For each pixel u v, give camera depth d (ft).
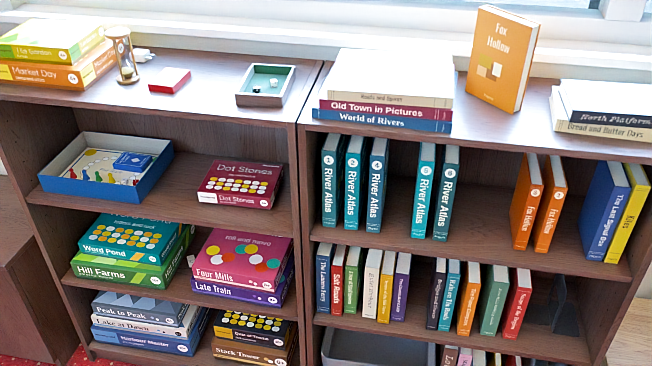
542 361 6.055
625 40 4.335
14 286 5.427
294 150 4.038
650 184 3.819
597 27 4.319
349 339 6.304
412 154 5.034
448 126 3.725
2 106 4.581
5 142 4.661
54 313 6.085
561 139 3.689
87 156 5.438
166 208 4.836
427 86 3.780
